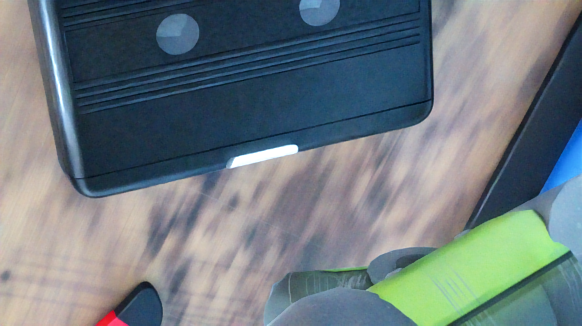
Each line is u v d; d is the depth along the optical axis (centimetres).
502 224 14.0
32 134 38.4
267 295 44.0
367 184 43.2
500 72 42.9
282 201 42.4
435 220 44.8
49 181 39.3
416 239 45.0
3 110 37.7
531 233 14.0
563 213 14.1
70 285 41.2
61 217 40.0
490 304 13.4
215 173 41.1
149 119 36.1
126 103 35.6
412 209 44.3
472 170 44.4
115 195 40.2
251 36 35.9
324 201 42.9
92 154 36.0
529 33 42.5
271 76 36.7
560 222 14.1
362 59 37.5
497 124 43.8
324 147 42.0
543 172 44.2
